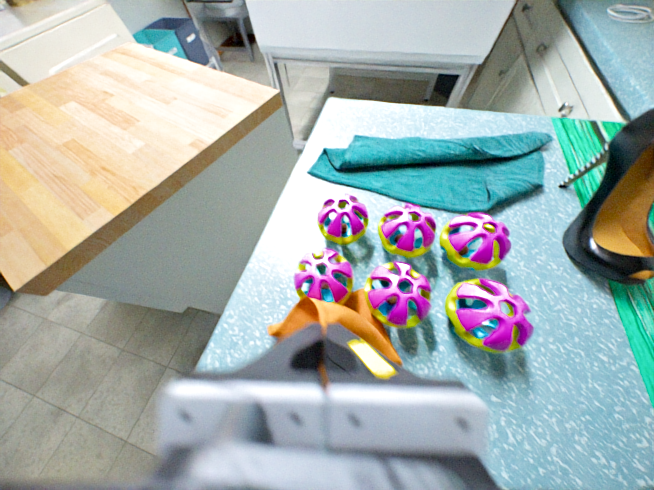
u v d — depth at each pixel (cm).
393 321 23.1
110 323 120.1
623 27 62.9
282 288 31.7
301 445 5.3
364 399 5.3
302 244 35.1
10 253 34.6
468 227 34.6
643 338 25.7
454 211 35.9
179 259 52.8
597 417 22.6
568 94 71.5
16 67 96.1
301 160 45.0
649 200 27.1
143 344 113.4
